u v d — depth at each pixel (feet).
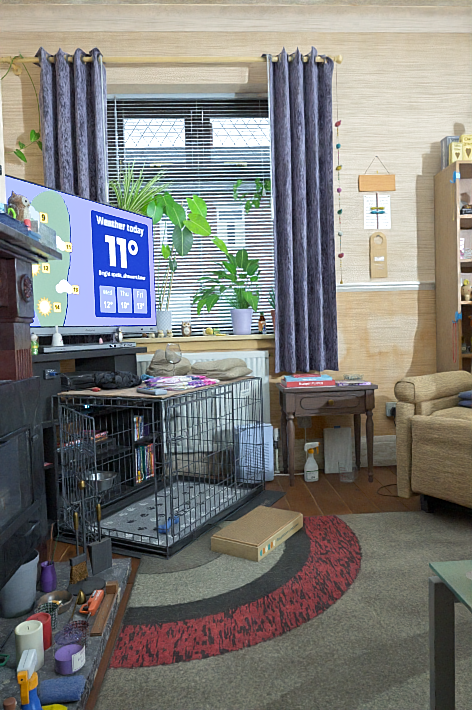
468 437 6.976
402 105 10.540
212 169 10.964
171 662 4.525
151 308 9.851
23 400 4.900
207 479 9.738
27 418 4.988
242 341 10.500
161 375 8.677
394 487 9.305
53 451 7.470
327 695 4.055
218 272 10.346
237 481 9.823
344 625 5.007
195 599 5.585
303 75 10.166
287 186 9.886
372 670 4.334
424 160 10.616
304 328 10.022
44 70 9.553
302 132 9.880
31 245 5.095
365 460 10.742
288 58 9.872
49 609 5.022
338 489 9.294
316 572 6.116
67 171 9.676
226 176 10.988
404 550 6.635
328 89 9.918
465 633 4.808
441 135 10.615
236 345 10.497
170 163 10.845
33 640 4.215
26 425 4.889
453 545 6.734
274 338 10.444
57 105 9.671
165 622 5.157
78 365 9.112
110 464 9.292
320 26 10.339
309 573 6.097
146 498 8.894
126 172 10.121
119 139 10.892
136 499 8.899
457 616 5.094
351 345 10.689
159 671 4.409
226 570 6.241
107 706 4.009
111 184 10.318
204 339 10.348
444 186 10.080
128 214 9.262
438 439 7.329
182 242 10.357
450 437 7.177
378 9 10.172
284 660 4.505
